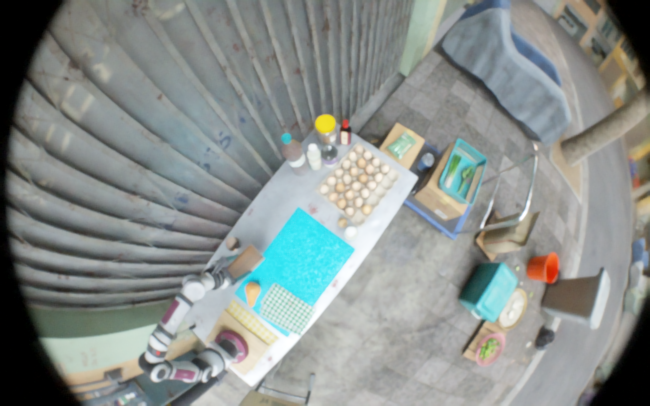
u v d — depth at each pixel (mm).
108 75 218
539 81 1170
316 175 960
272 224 906
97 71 180
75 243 257
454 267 1502
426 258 1541
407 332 1376
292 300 801
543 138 1550
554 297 1101
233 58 548
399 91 2001
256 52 609
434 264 1523
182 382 862
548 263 1251
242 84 661
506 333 1202
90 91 181
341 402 1194
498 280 1158
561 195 1586
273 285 821
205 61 468
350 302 1480
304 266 847
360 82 1465
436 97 1973
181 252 830
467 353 1205
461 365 1216
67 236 211
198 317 781
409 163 1323
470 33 1503
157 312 738
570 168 1672
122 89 281
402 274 1519
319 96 1166
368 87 1730
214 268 537
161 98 398
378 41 1284
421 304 1437
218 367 506
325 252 861
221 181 858
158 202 599
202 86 500
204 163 732
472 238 1560
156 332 287
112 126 305
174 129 519
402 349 1335
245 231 901
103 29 121
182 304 380
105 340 297
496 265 1239
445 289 1456
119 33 177
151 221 599
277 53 666
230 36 476
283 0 508
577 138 1395
